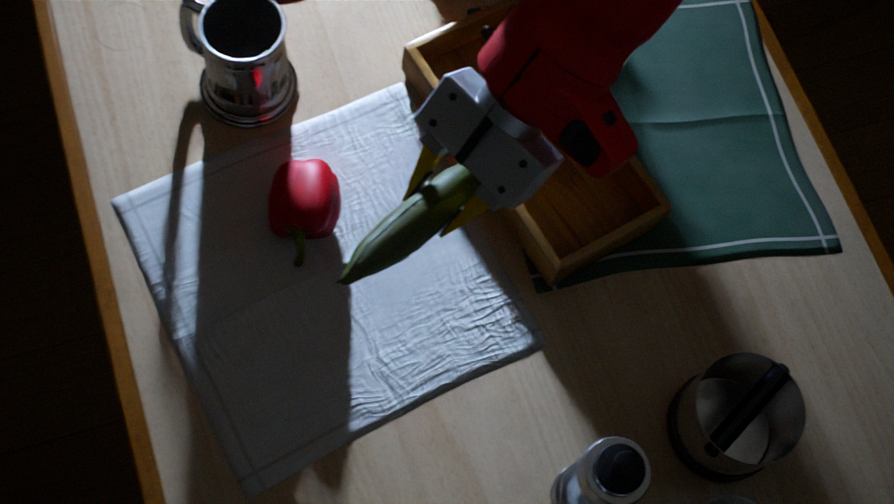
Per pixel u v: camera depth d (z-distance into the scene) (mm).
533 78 704
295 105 1161
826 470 1064
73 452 1710
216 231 1091
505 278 1107
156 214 1091
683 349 1099
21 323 1784
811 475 1060
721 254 1147
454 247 1115
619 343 1093
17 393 1737
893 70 2213
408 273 1097
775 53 1265
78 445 1715
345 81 1180
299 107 1161
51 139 1927
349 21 1213
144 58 1163
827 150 1218
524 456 1035
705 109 1220
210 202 1103
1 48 1990
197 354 1037
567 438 1047
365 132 1157
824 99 2161
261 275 1078
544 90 706
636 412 1066
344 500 998
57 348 1775
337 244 1101
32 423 1720
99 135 1120
